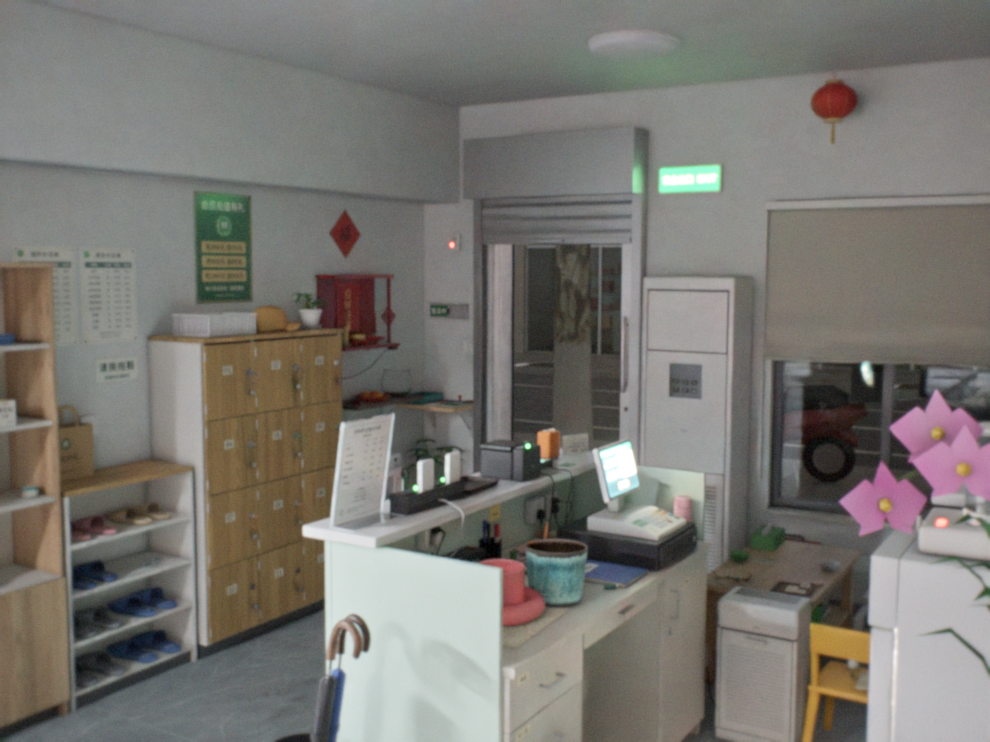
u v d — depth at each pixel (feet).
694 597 12.471
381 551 9.230
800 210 17.290
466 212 20.854
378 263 20.188
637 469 13.200
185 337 15.164
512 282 20.705
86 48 13.349
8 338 12.612
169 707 13.725
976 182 15.965
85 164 13.433
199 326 15.257
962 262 16.058
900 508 2.283
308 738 9.495
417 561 9.028
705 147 18.168
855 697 12.002
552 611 10.080
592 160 18.592
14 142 12.557
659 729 11.792
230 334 15.548
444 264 21.226
